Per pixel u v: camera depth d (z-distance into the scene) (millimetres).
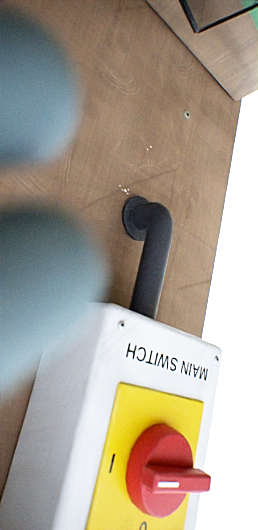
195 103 425
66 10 316
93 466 208
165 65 395
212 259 427
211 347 285
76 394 220
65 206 303
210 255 425
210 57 418
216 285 995
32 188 285
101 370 216
